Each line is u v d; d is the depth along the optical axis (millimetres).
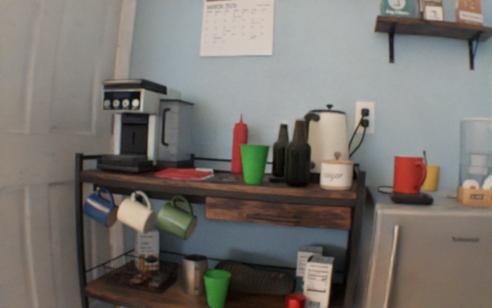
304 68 1407
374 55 1339
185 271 1200
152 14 1563
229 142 1483
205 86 1505
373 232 913
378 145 1342
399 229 835
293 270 1426
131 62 1590
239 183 1056
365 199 1297
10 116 1029
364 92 1352
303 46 1406
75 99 1352
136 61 1583
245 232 1472
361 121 1267
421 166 898
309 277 1114
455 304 794
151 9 1565
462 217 794
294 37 1414
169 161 1264
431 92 1287
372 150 1348
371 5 1335
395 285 836
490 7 1205
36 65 1119
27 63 1088
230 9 1470
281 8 1424
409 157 924
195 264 1191
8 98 1012
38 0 1089
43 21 1120
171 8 1540
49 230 1222
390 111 1329
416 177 925
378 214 851
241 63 1467
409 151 1313
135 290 1182
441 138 1280
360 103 1352
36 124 1148
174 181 1053
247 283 1222
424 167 891
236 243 1482
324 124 1134
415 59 1299
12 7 968
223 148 1489
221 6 1479
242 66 1466
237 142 1341
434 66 1281
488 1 1206
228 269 1245
